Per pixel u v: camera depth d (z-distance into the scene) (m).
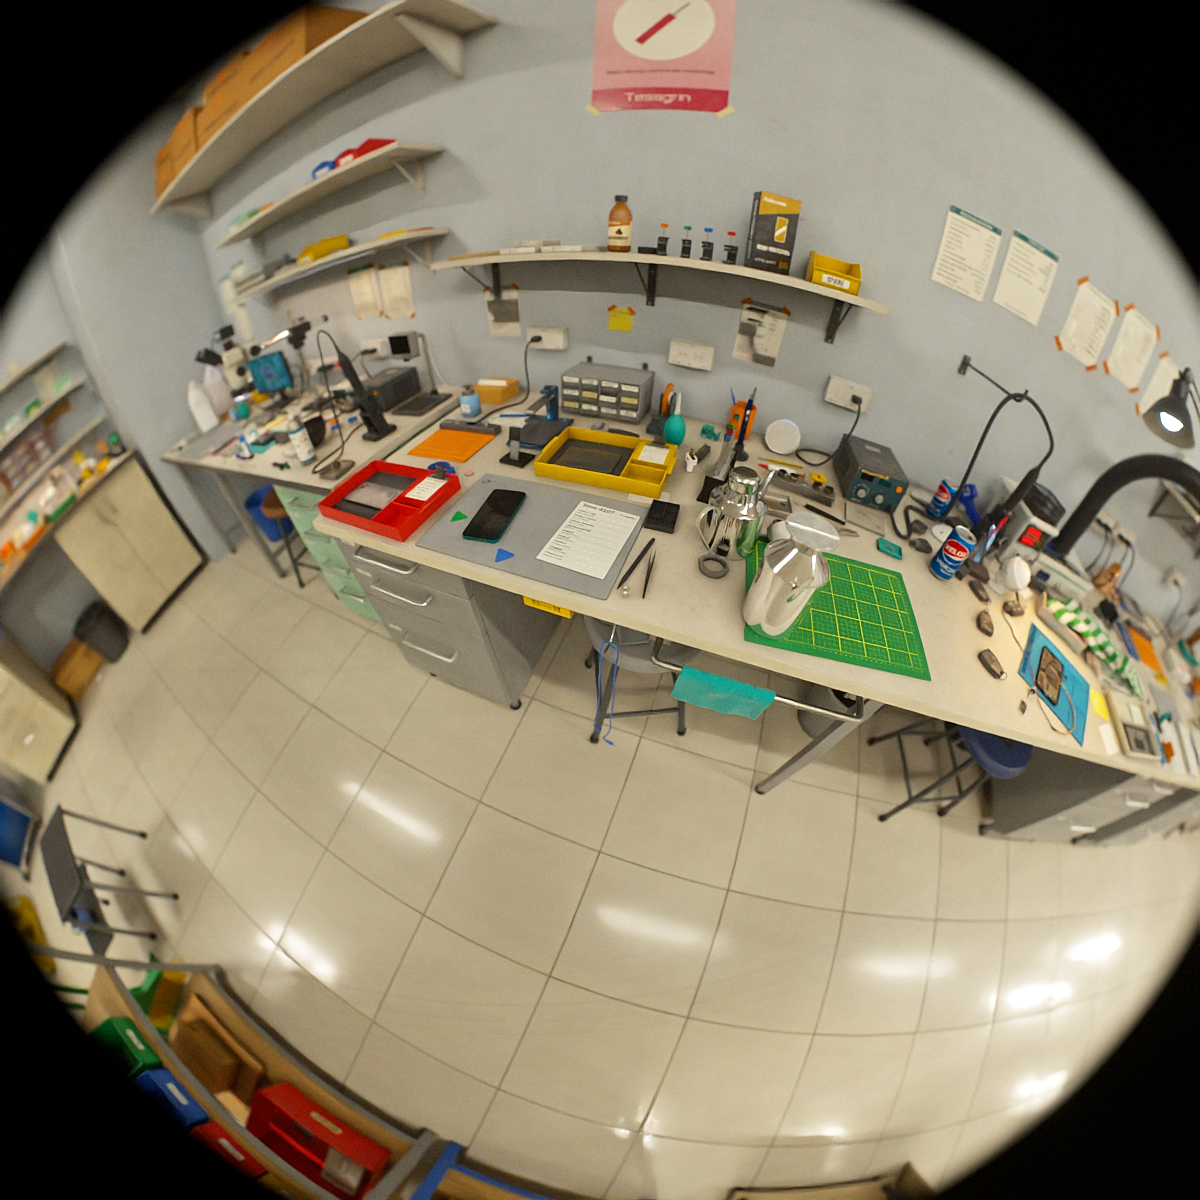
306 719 1.246
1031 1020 0.424
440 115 0.544
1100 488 0.526
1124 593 0.739
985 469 0.839
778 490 0.883
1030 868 0.835
